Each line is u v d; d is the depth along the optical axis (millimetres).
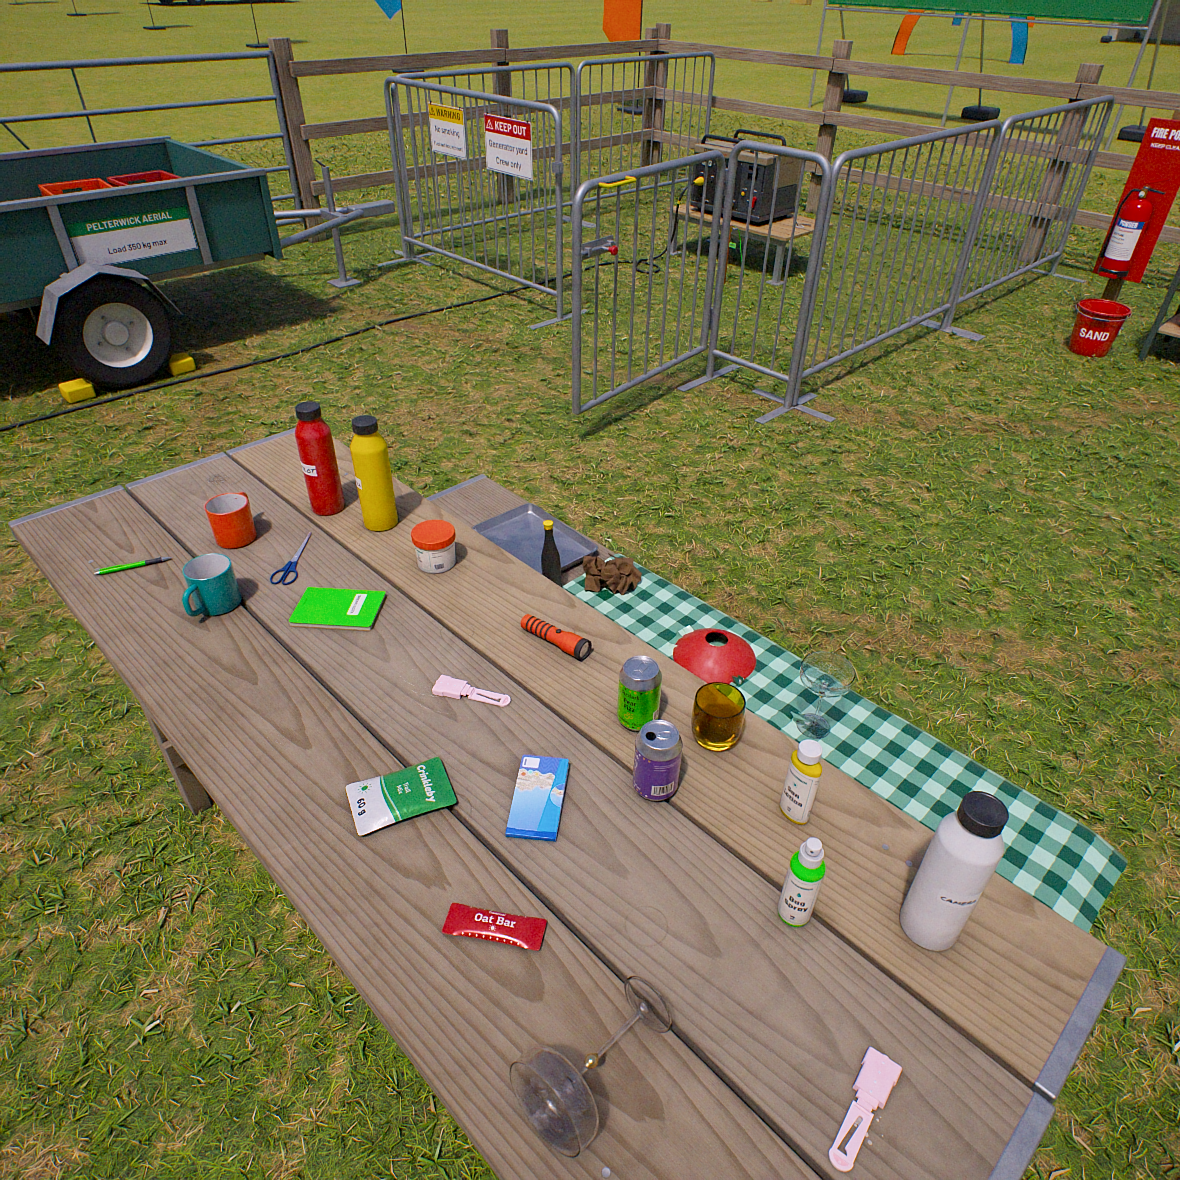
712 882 1090
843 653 2545
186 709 1315
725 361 4405
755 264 5819
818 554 2992
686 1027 942
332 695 1350
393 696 1349
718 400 4015
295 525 1741
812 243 3491
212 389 3985
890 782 1595
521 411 3870
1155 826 2055
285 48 5313
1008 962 1012
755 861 1117
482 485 2451
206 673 1381
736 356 4464
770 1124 880
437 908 1052
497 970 990
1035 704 2408
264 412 3802
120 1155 1462
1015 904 1075
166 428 3620
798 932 1037
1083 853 1475
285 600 1540
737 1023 947
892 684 2461
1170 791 2163
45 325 3645
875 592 2819
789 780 1138
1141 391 4214
